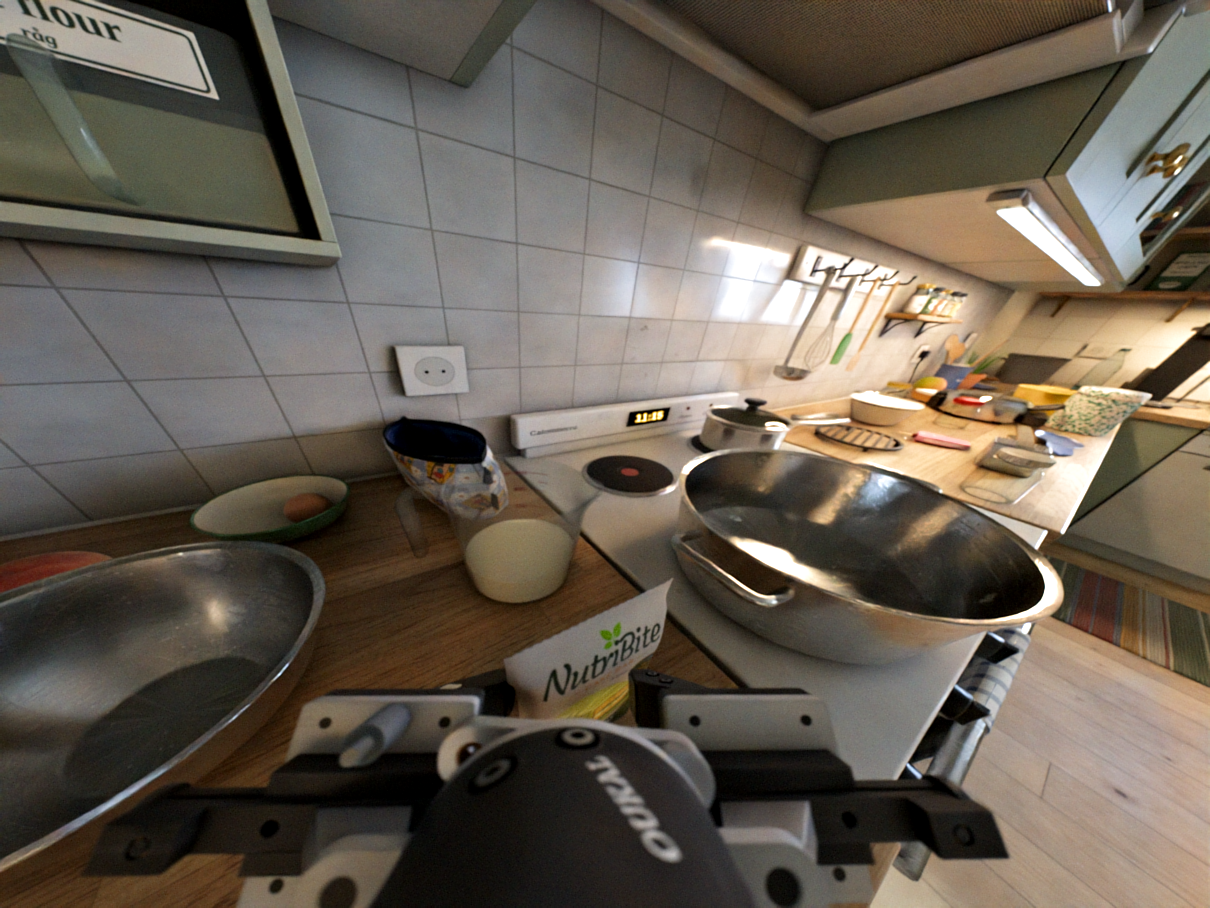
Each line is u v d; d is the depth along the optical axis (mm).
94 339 311
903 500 393
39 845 119
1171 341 1690
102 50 150
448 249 407
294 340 382
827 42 387
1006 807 793
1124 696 1061
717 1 346
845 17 353
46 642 217
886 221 675
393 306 411
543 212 435
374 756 75
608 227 487
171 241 194
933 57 397
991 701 379
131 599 243
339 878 58
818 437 843
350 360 420
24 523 355
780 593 229
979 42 372
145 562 241
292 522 402
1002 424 1090
